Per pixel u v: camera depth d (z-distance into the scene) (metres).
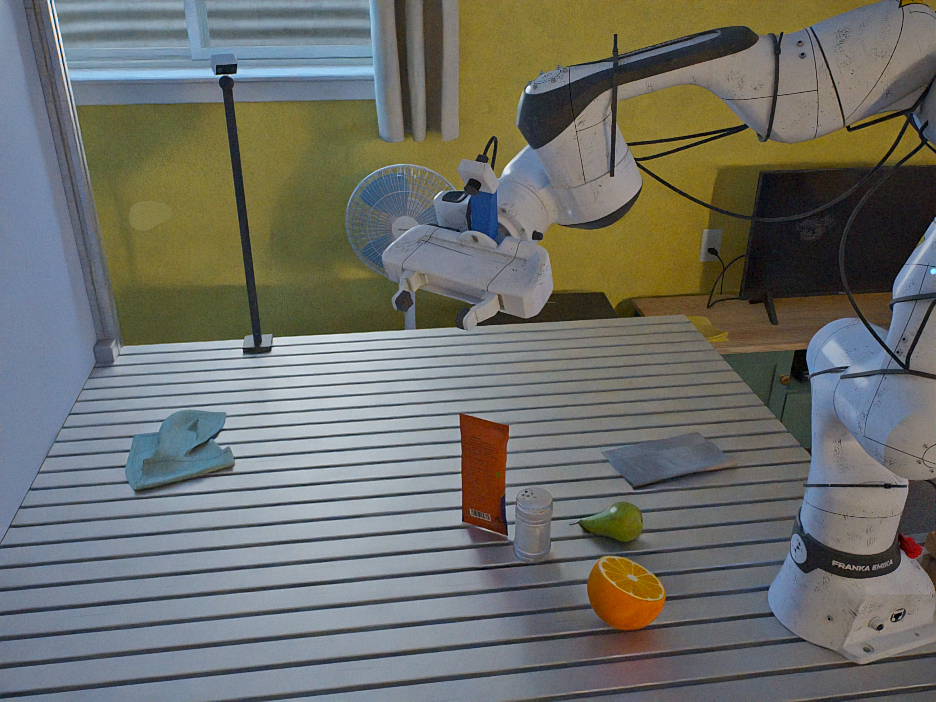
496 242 0.992
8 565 1.191
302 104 2.481
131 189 2.525
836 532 1.008
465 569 1.192
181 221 2.590
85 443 1.466
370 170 2.598
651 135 2.670
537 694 0.995
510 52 2.495
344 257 2.715
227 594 1.140
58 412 1.500
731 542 1.242
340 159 2.570
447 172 2.634
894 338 0.895
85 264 1.672
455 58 2.364
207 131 2.479
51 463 1.412
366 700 0.986
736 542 1.243
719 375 1.697
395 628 1.099
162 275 2.659
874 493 0.977
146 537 1.244
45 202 1.499
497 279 0.897
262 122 2.489
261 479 1.374
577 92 0.879
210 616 1.106
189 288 2.691
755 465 1.423
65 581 1.162
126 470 1.393
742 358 2.574
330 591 1.146
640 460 1.424
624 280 2.891
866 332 0.987
